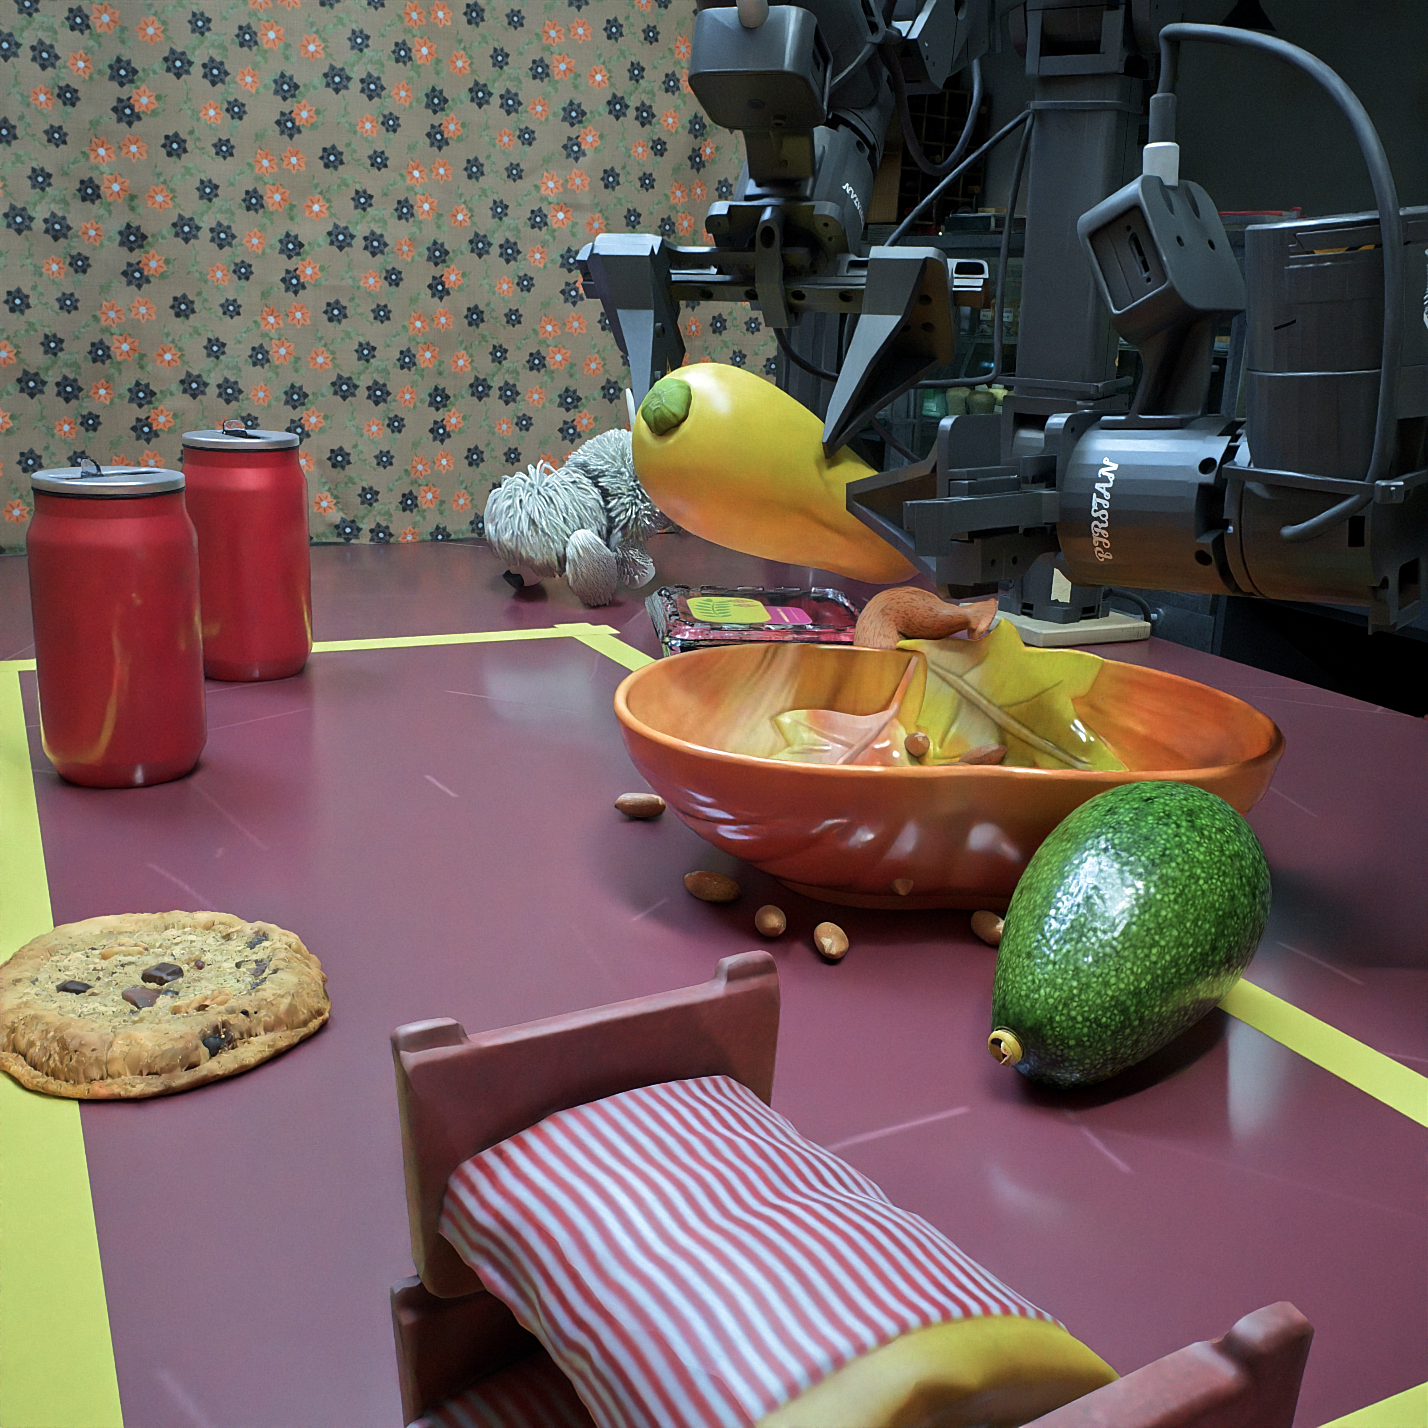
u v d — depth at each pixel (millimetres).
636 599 1059
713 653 625
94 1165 365
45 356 1098
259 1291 323
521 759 691
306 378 1195
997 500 487
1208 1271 343
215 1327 311
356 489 1223
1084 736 629
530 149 1223
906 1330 191
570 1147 236
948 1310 195
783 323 632
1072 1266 343
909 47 659
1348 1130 406
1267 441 448
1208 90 5722
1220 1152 392
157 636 616
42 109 1059
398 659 863
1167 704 613
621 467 1033
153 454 1164
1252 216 2359
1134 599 1041
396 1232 345
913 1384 183
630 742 522
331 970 473
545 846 586
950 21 675
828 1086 417
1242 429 470
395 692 794
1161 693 617
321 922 508
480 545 1248
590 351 1281
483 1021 445
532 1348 262
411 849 576
